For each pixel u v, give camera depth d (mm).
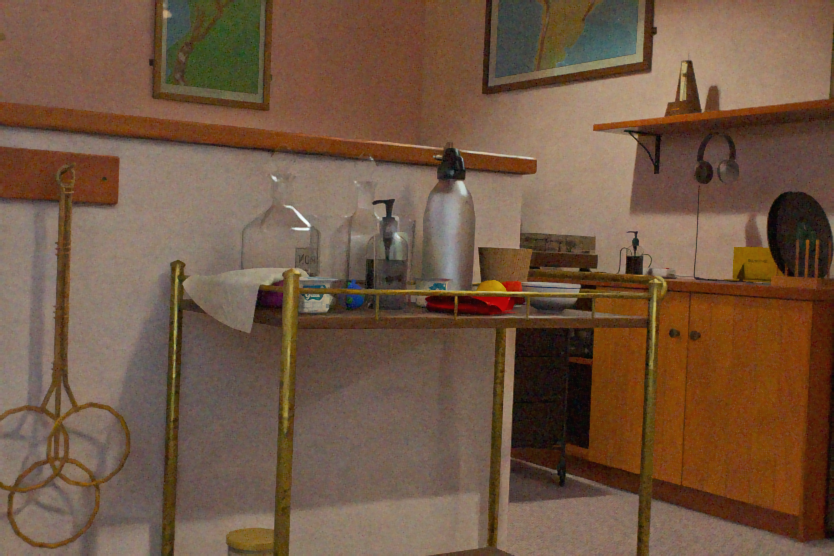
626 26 4750
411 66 6055
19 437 1770
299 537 2059
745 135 4212
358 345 2112
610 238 4820
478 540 2293
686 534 3407
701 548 3247
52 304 1790
